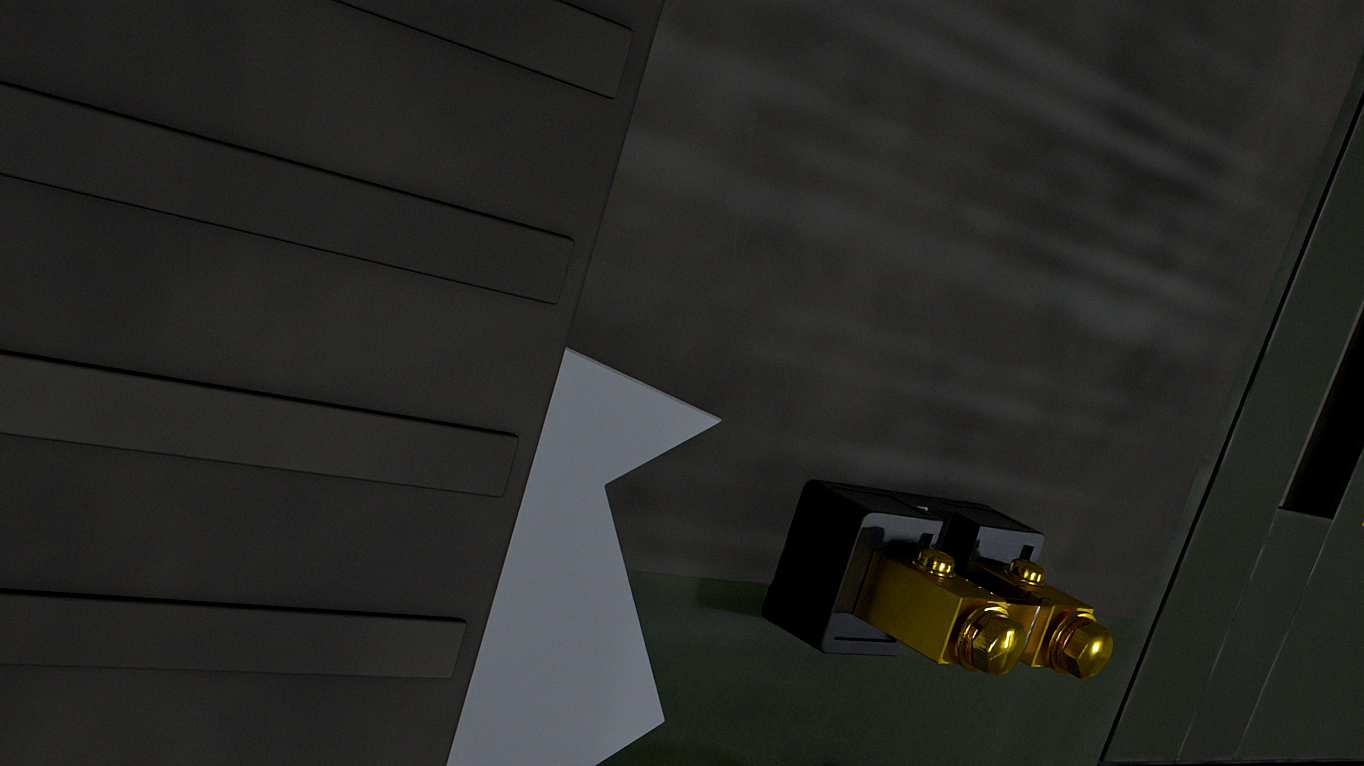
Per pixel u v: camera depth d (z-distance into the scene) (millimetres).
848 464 456
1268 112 515
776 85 388
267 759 211
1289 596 652
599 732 433
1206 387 554
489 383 210
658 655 439
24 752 189
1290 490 1678
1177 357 537
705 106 377
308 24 177
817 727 494
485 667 399
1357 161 560
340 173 186
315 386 195
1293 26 506
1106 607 569
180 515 190
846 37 395
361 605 211
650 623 432
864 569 447
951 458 483
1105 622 573
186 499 190
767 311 414
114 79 167
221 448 189
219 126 175
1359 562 680
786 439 436
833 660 486
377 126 187
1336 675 708
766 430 430
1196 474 572
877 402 453
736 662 459
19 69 161
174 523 190
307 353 192
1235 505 598
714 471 424
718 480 426
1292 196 542
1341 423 1616
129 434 181
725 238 396
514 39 192
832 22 391
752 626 458
